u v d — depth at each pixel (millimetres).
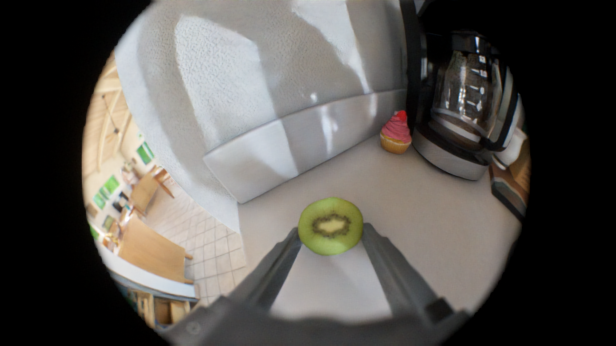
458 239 52
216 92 100
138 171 2363
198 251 851
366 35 128
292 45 107
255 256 108
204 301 416
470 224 51
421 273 53
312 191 169
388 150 193
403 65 199
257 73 111
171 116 80
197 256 799
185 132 100
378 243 62
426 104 174
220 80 95
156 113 66
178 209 1450
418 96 140
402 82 231
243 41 81
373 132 242
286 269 60
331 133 187
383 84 209
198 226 1135
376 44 145
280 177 183
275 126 140
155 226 1128
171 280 335
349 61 150
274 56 108
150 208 1643
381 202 130
